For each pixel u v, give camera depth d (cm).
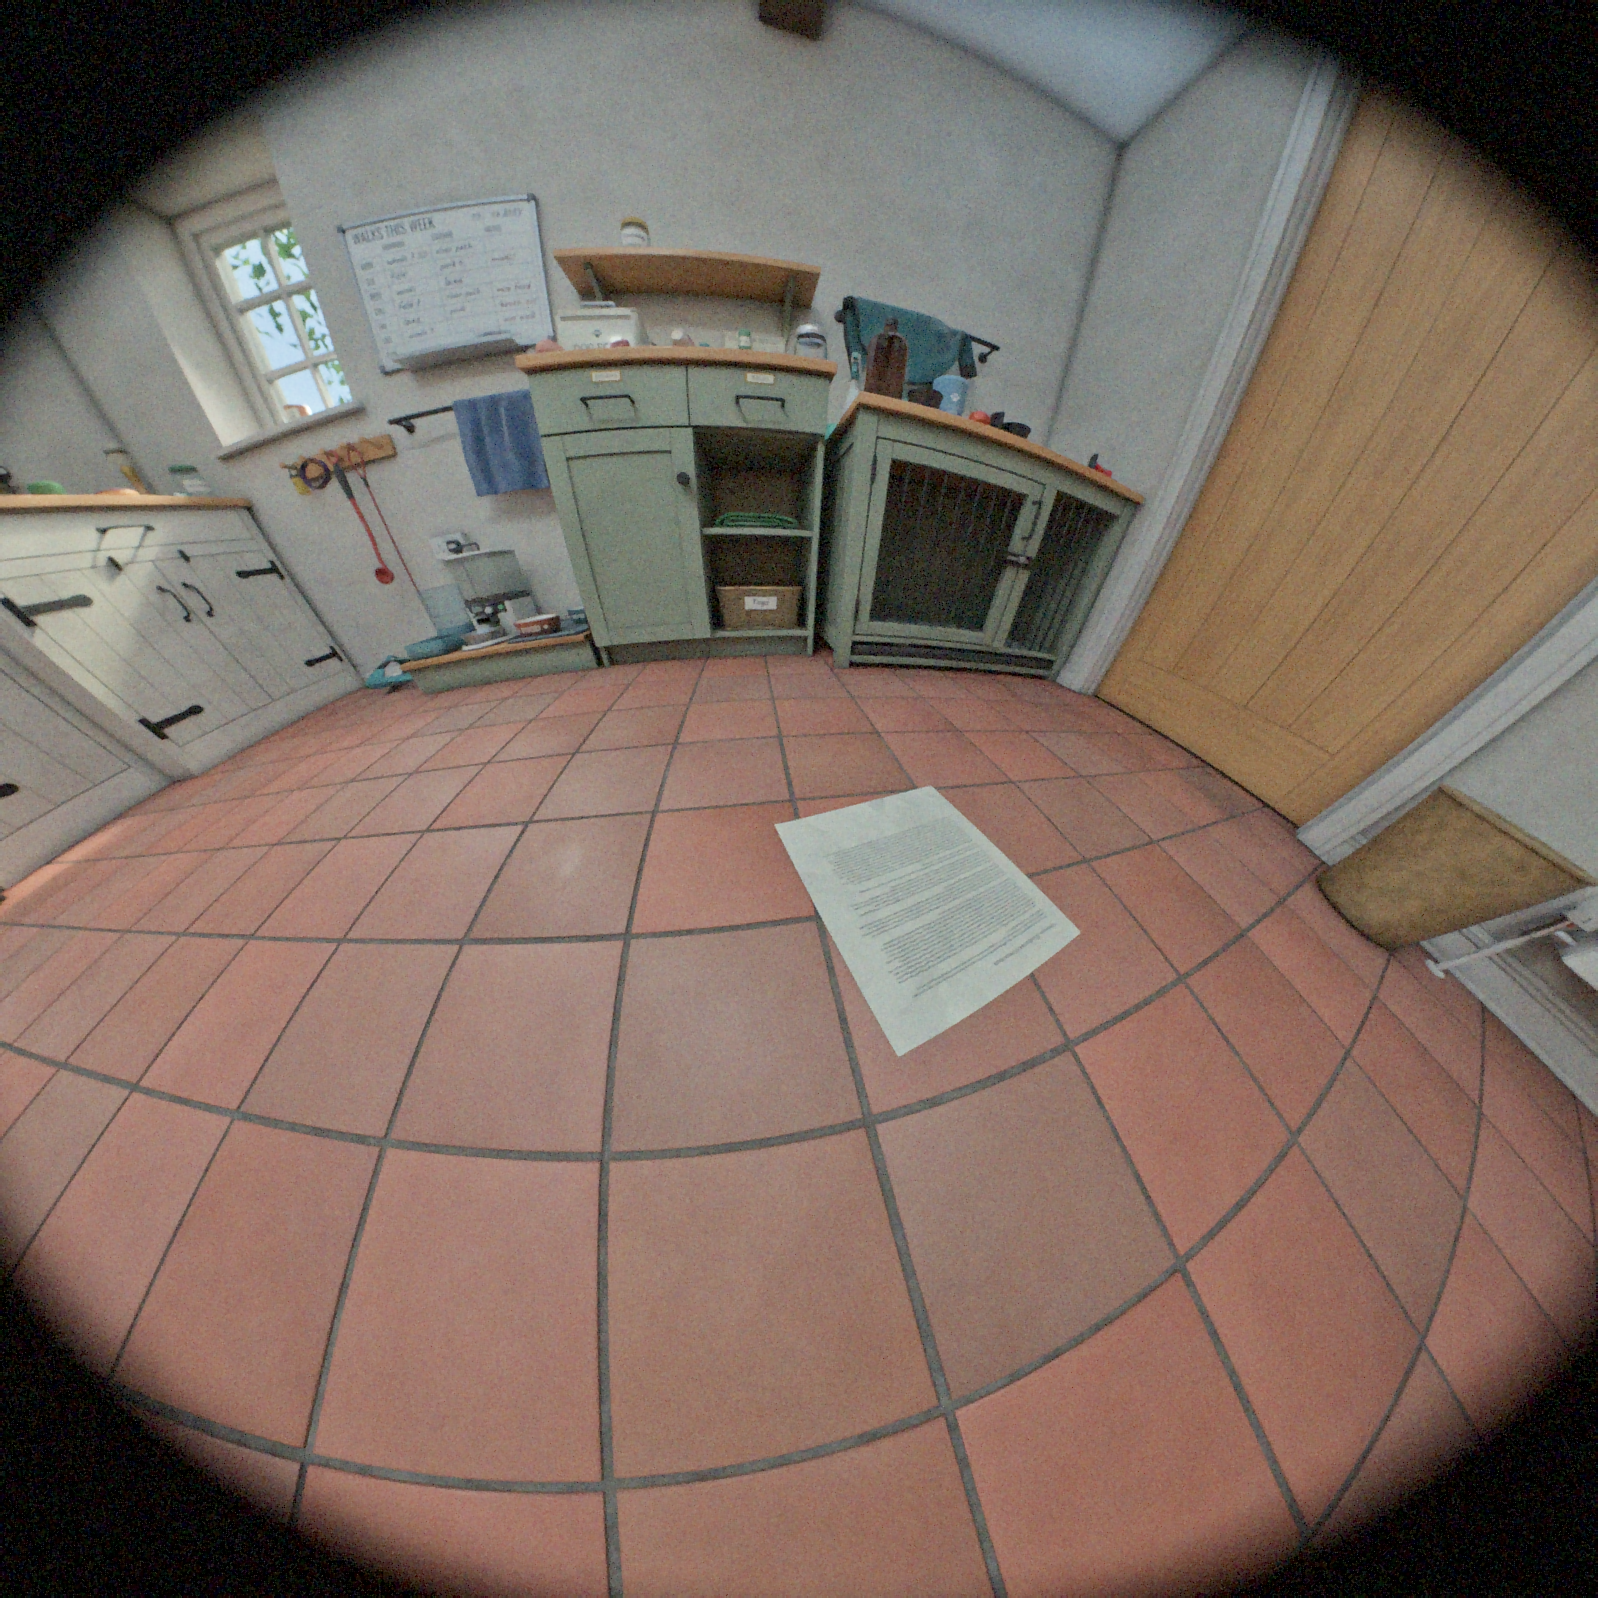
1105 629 88.0
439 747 51.7
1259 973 24.4
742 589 84.6
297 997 14.7
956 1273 9.8
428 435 45.9
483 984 21.5
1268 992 22.5
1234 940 28.5
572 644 83.4
